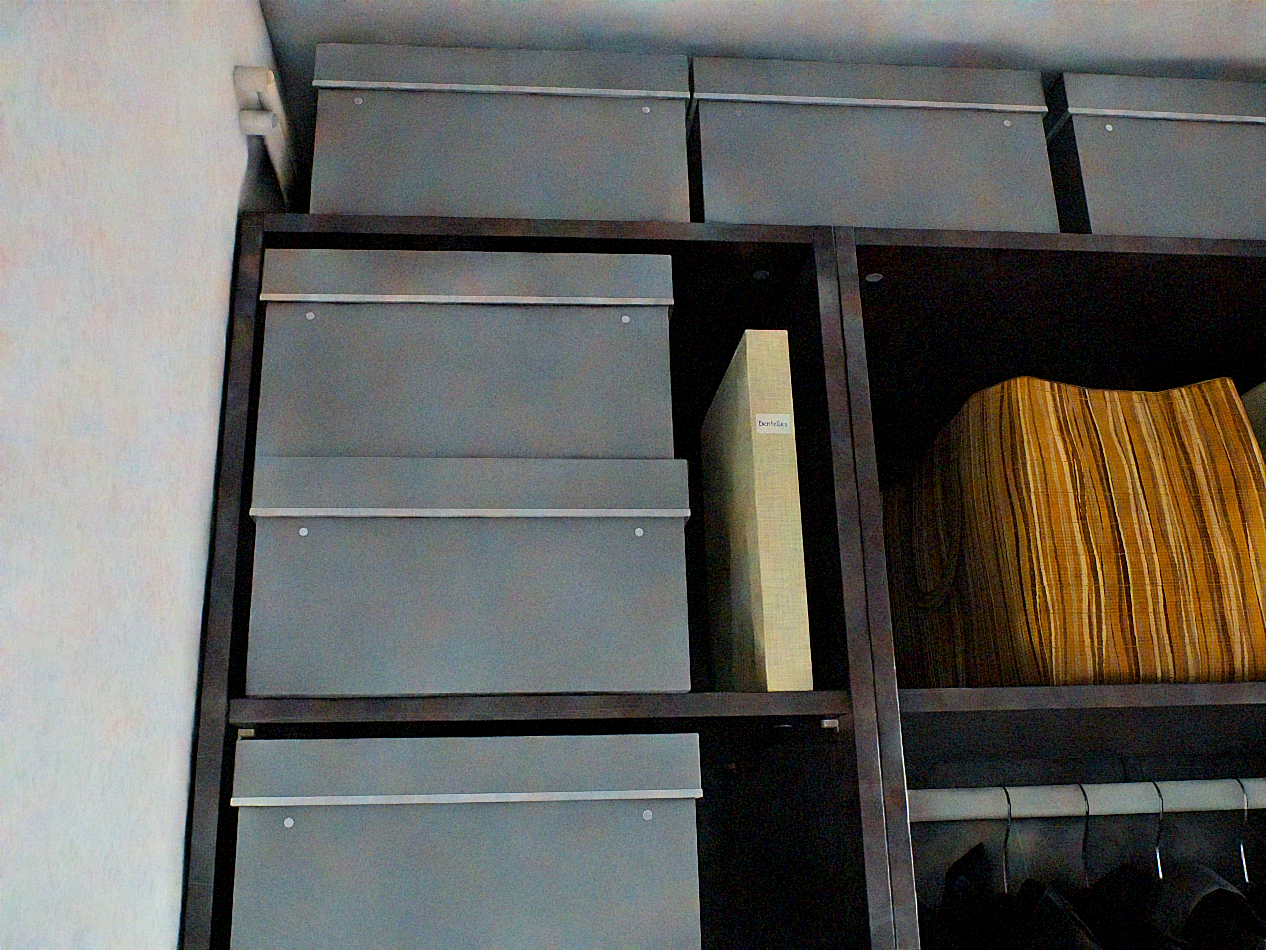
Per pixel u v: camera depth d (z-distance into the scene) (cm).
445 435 91.9
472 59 104.4
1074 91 109.7
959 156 106.7
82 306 62.1
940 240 102.5
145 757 73.0
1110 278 108.8
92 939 63.4
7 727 52.9
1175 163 108.8
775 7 107.0
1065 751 135.4
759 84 106.7
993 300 112.7
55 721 58.5
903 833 86.5
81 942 61.8
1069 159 109.7
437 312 95.0
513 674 86.5
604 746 85.5
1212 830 146.3
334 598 86.8
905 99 107.6
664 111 105.2
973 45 112.7
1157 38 112.1
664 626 88.8
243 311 94.1
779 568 92.7
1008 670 100.5
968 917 116.3
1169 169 108.5
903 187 105.1
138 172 71.2
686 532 151.8
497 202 100.7
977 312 115.1
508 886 82.2
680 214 102.1
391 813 82.9
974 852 119.8
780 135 105.7
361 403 92.1
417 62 103.8
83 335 62.3
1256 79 118.5
